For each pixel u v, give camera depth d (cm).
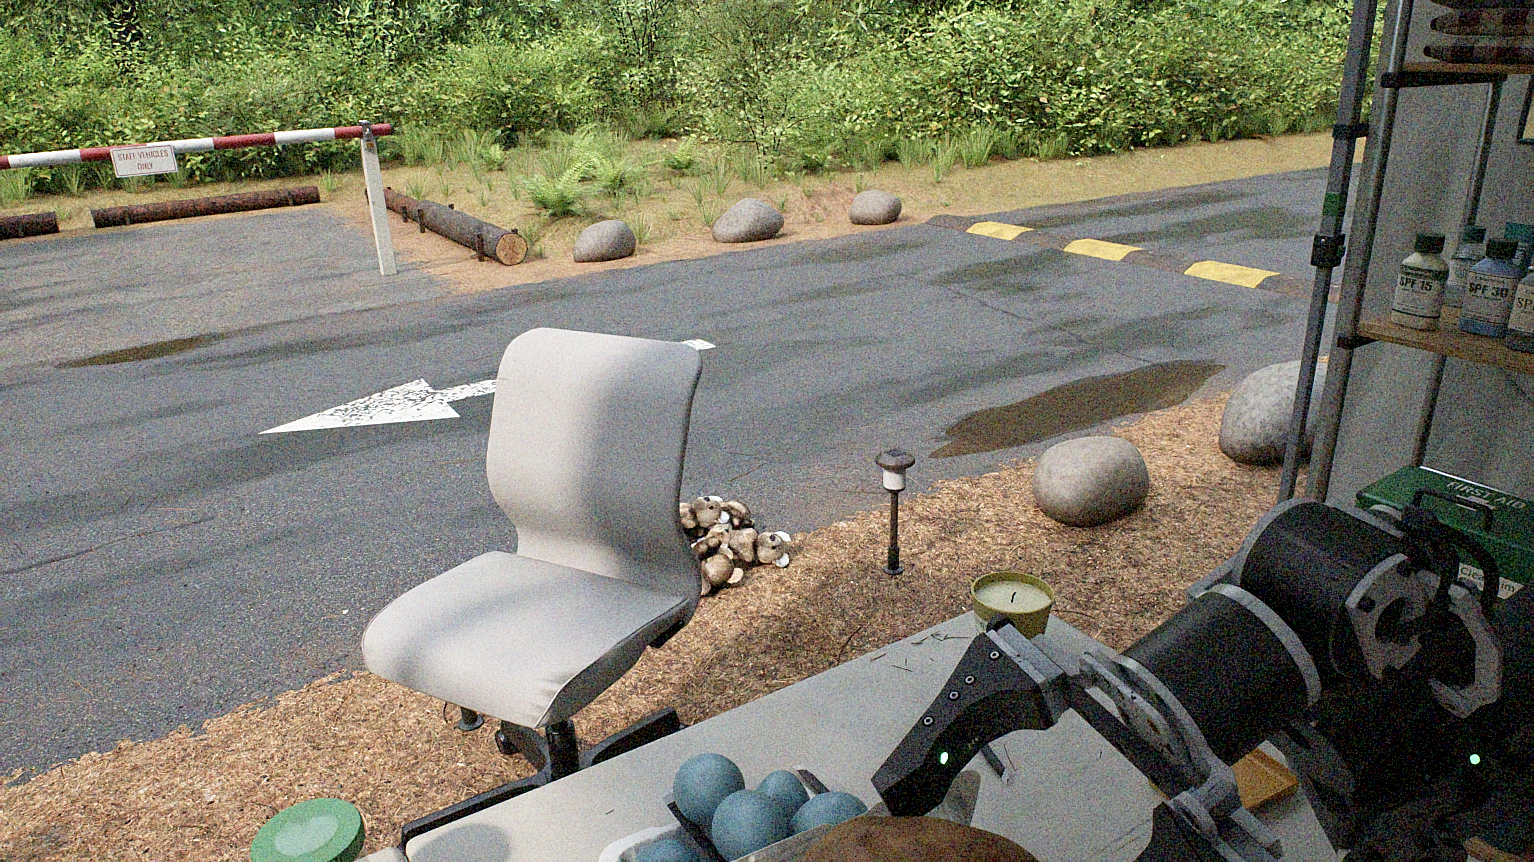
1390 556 35.5
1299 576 37.2
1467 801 46.7
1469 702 40.2
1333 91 1257.0
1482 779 46.3
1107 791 89.3
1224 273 590.3
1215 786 31.6
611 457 167.1
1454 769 43.9
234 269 728.1
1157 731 35.1
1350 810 44.0
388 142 1188.9
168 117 1057.6
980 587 112.7
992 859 35.2
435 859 84.1
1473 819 47.2
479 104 1226.2
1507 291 146.8
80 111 1061.5
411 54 1515.9
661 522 164.3
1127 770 91.8
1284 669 35.1
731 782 79.9
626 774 93.8
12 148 993.0
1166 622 38.0
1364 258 152.5
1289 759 49.8
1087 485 287.6
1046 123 1064.1
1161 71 1123.8
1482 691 38.7
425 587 167.9
